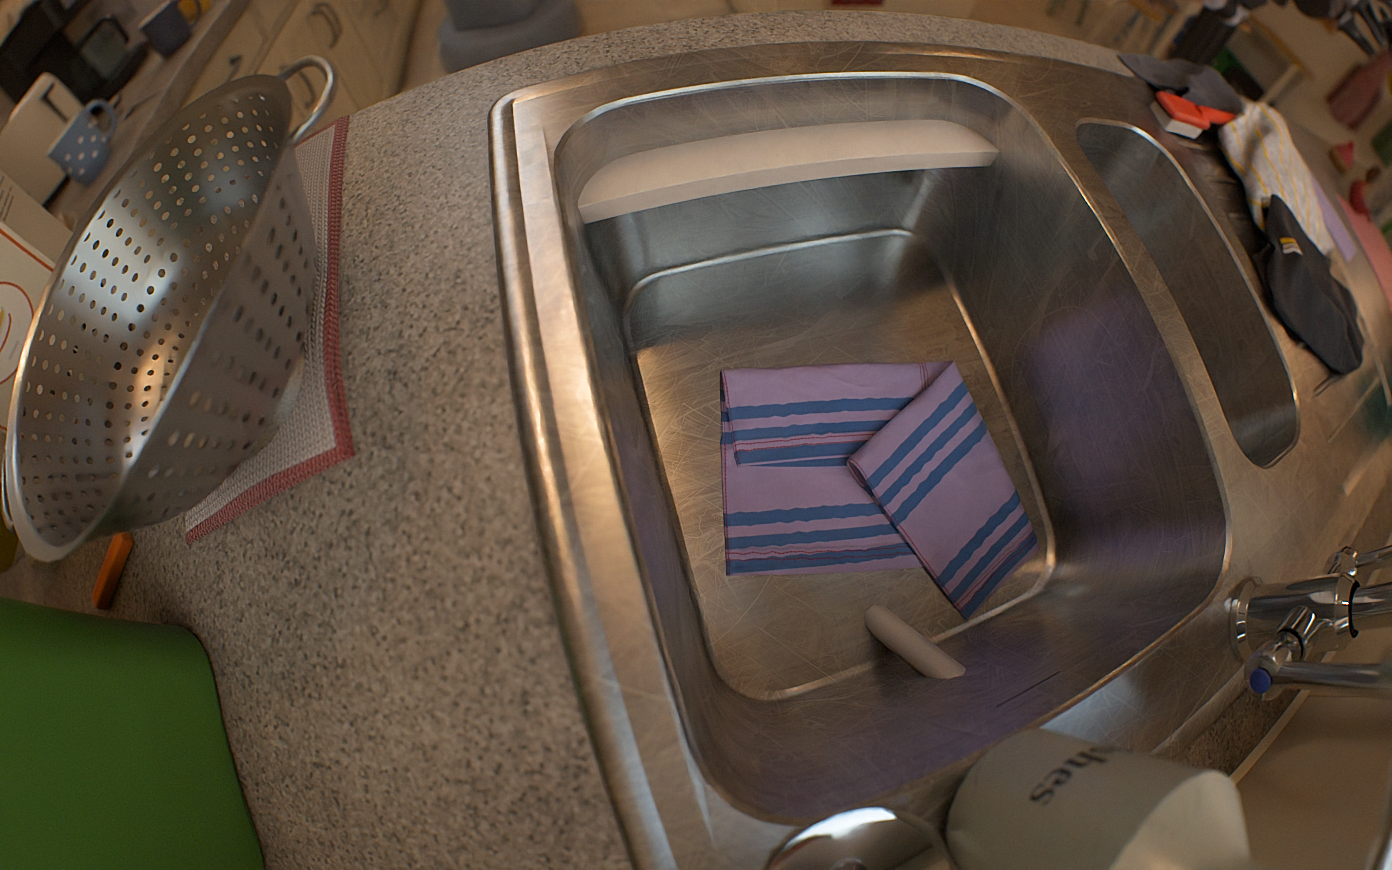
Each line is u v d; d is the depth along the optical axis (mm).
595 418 214
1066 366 329
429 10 1755
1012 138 306
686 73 278
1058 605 316
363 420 216
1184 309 330
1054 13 1901
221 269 216
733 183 315
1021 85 293
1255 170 266
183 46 402
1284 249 246
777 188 376
